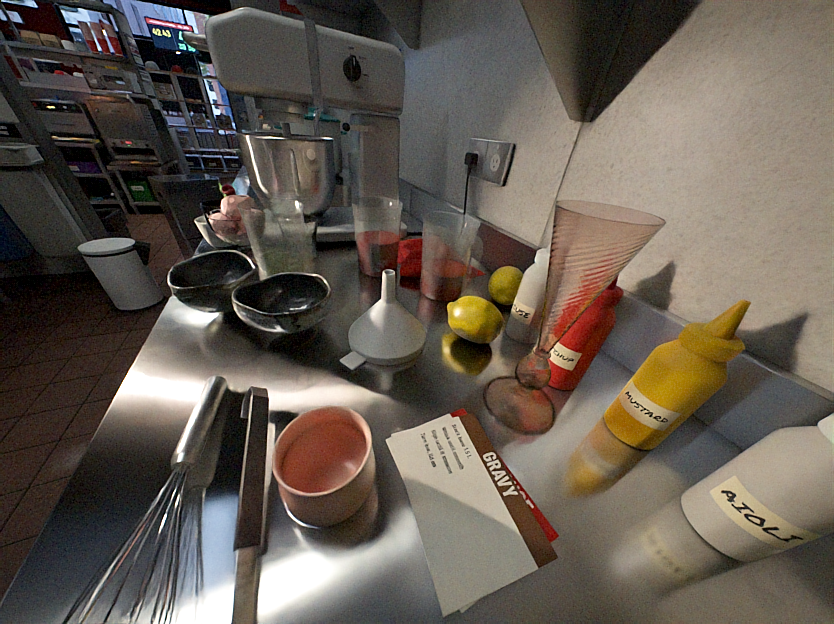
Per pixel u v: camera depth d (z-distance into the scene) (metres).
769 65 0.277
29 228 1.609
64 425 1.200
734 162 0.309
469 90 0.693
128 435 0.282
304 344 0.417
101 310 1.866
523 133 0.564
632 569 0.226
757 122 0.290
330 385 0.356
